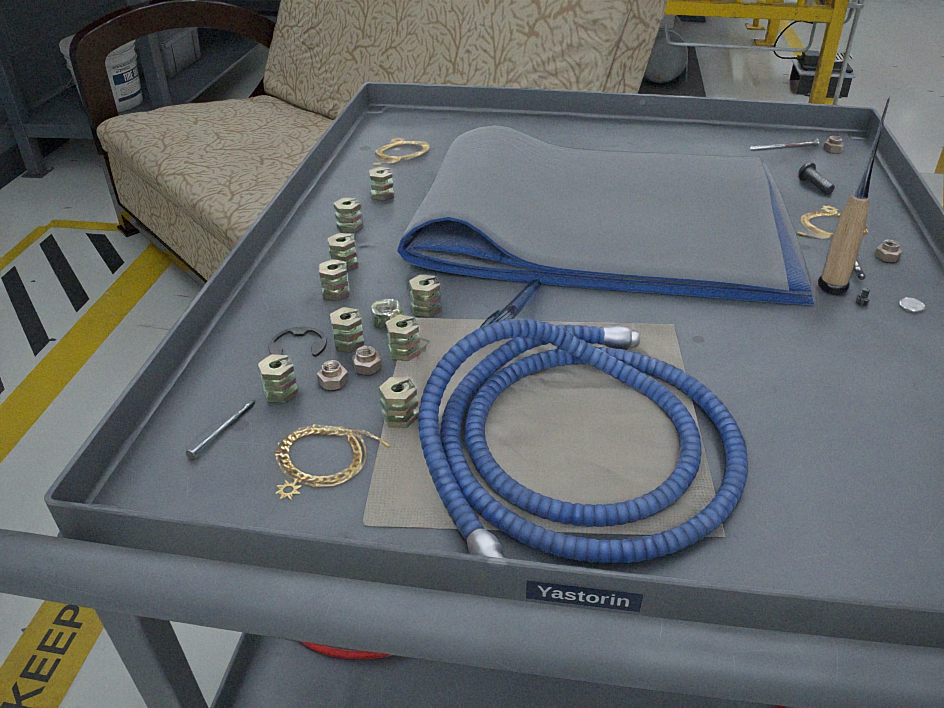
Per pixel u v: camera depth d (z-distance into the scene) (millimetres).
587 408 542
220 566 322
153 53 2517
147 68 2545
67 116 2792
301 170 795
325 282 647
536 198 757
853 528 457
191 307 595
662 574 434
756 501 475
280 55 2421
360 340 600
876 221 751
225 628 315
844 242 622
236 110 2333
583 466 499
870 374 568
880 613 384
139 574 319
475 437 502
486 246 681
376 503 477
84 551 327
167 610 316
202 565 322
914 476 488
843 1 2820
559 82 1688
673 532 441
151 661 533
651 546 434
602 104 959
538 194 765
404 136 925
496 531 460
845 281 643
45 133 2760
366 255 710
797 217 758
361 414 542
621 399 549
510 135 845
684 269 656
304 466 503
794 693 282
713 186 775
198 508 476
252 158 1990
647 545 434
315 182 830
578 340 557
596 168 820
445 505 462
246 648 758
